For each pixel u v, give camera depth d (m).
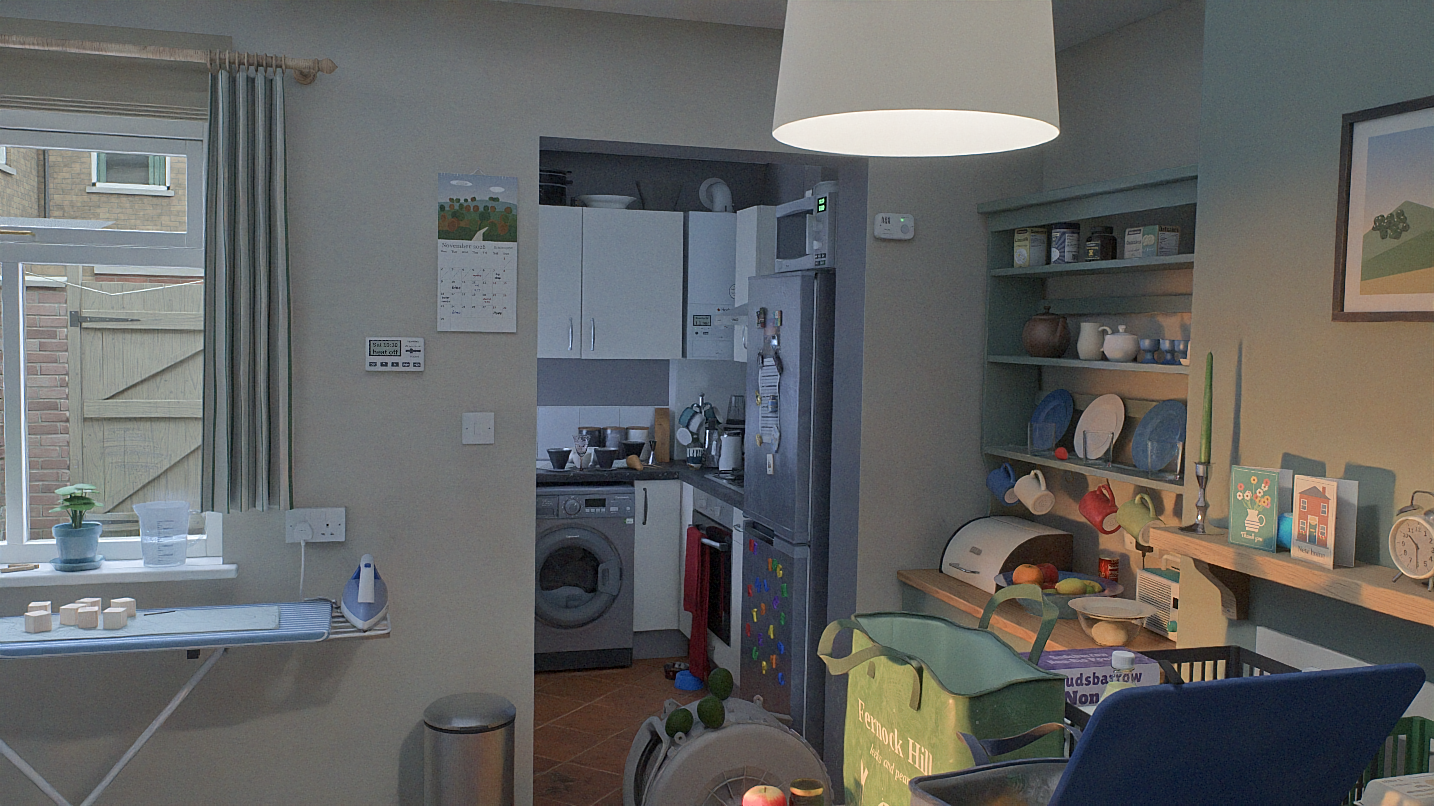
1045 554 3.280
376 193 3.098
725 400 6.064
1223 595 2.356
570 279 5.598
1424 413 1.952
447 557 3.216
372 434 3.136
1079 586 2.976
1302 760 1.244
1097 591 3.035
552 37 3.205
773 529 4.099
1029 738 1.648
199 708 3.056
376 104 3.084
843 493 3.682
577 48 3.226
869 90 1.410
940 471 3.637
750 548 4.333
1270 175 2.282
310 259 3.062
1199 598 2.474
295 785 3.139
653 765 3.267
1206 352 2.454
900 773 1.817
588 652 5.394
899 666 1.824
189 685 2.833
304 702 3.131
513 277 3.208
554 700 4.973
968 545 3.458
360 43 3.062
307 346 3.074
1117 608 2.811
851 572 3.621
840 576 3.704
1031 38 1.441
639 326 5.711
